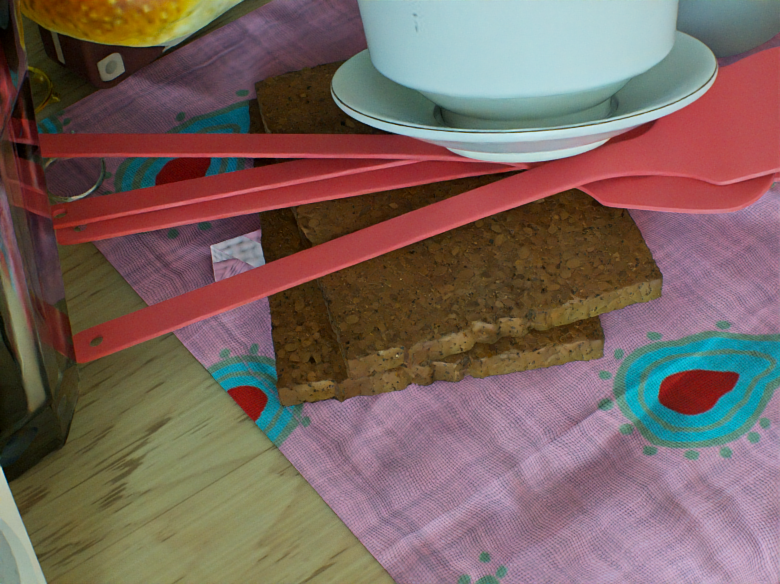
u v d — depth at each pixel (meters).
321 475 0.437
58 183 0.512
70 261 0.493
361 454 0.440
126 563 0.424
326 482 0.435
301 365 0.449
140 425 0.452
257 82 0.511
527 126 0.451
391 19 0.437
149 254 0.491
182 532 0.429
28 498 0.439
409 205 0.472
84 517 0.434
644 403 0.443
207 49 0.548
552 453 0.435
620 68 0.434
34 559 0.353
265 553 0.424
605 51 0.429
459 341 0.444
